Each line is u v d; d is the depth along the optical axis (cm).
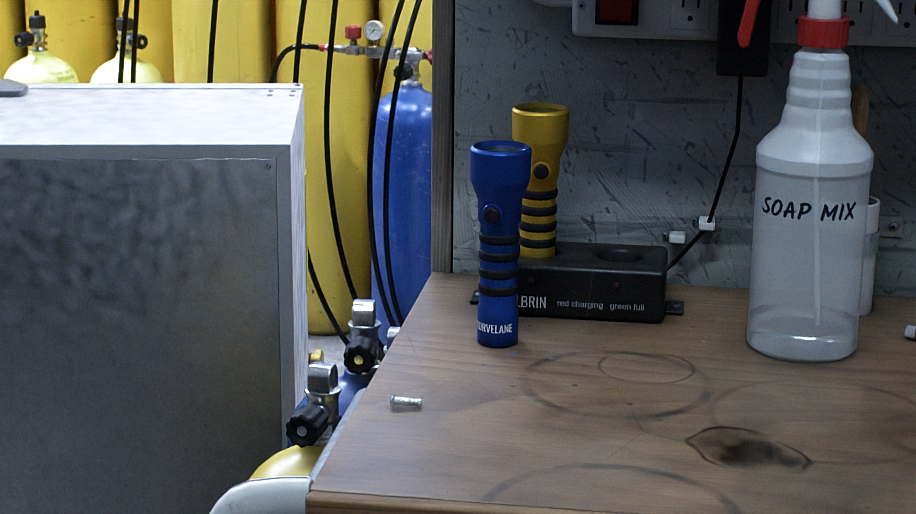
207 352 230.8
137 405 232.5
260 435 234.6
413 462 110.3
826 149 124.8
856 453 112.4
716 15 138.9
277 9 394.0
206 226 225.8
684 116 145.1
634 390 123.4
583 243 144.7
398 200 371.6
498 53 146.0
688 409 119.9
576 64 145.2
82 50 434.6
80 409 232.3
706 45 143.1
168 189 224.2
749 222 146.8
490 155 127.1
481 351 131.4
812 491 106.4
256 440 234.8
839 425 117.2
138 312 228.8
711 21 139.1
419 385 124.0
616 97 145.5
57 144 221.8
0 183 222.8
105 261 226.5
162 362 230.9
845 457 111.7
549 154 138.1
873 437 115.1
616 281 137.5
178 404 232.8
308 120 394.4
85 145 222.0
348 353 188.7
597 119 146.3
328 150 366.2
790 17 138.0
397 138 367.8
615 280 137.5
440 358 129.7
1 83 258.3
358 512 104.6
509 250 130.2
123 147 222.3
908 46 137.5
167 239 226.1
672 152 146.1
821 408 120.3
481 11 145.2
